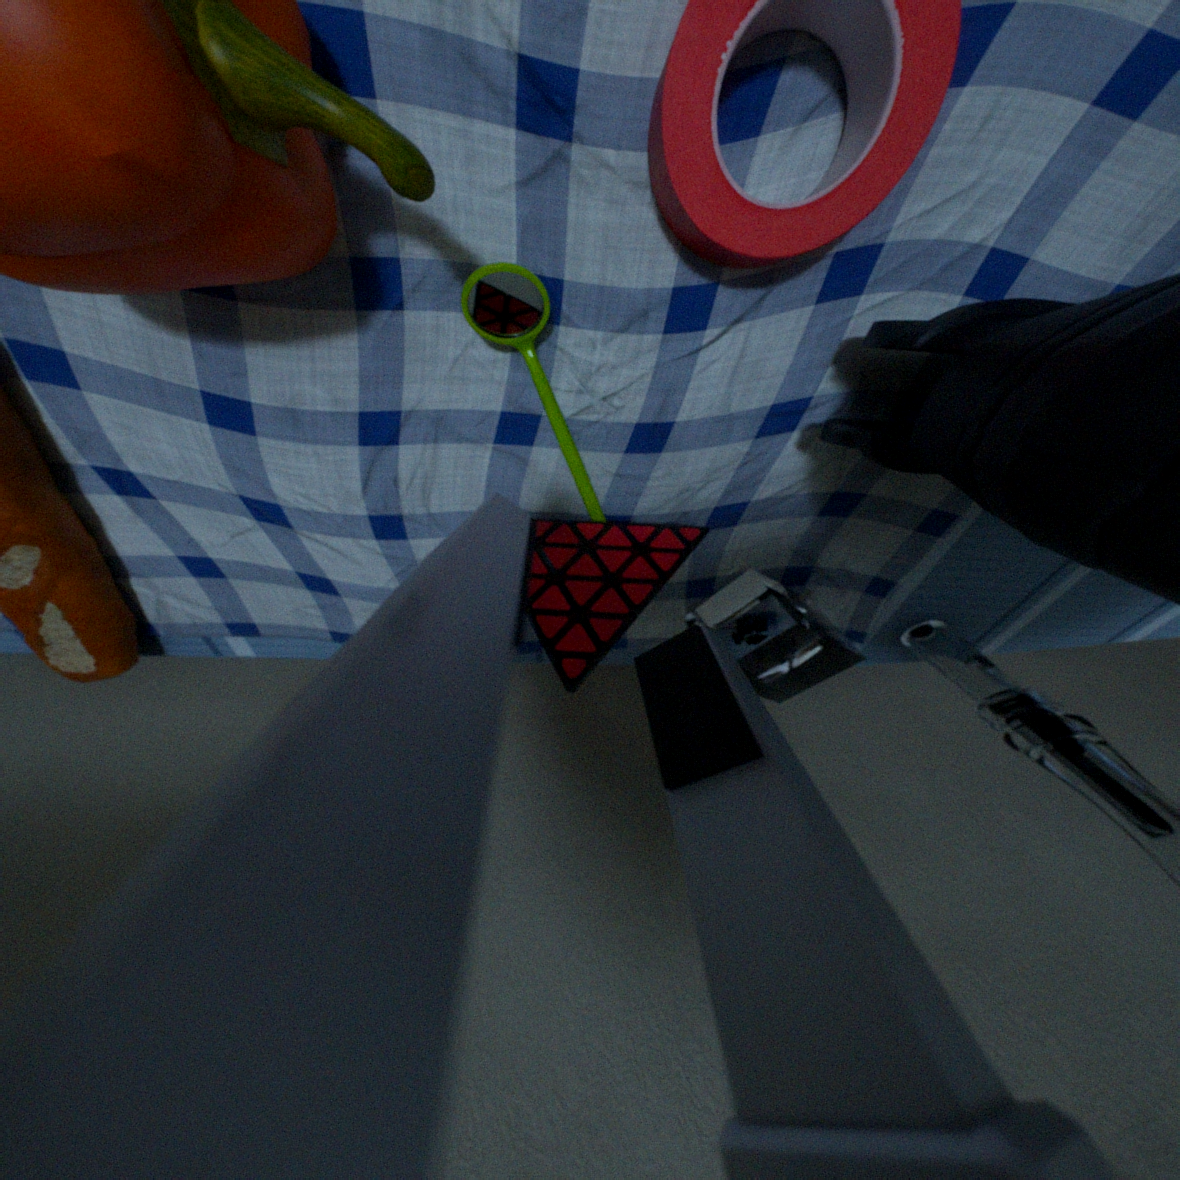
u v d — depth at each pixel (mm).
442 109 102
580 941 194
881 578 216
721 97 103
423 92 100
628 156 109
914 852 247
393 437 156
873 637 252
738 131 107
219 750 258
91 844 208
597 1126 149
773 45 98
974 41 99
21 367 135
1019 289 133
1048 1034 182
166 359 135
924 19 84
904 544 201
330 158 107
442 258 121
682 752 65
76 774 237
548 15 93
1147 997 198
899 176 100
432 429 155
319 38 94
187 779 240
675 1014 175
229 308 127
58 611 179
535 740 288
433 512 179
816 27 94
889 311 136
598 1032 169
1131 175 116
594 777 268
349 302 128
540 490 174
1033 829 268
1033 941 213
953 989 193
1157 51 101
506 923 197
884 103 93
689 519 187
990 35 98
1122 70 103
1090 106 107
